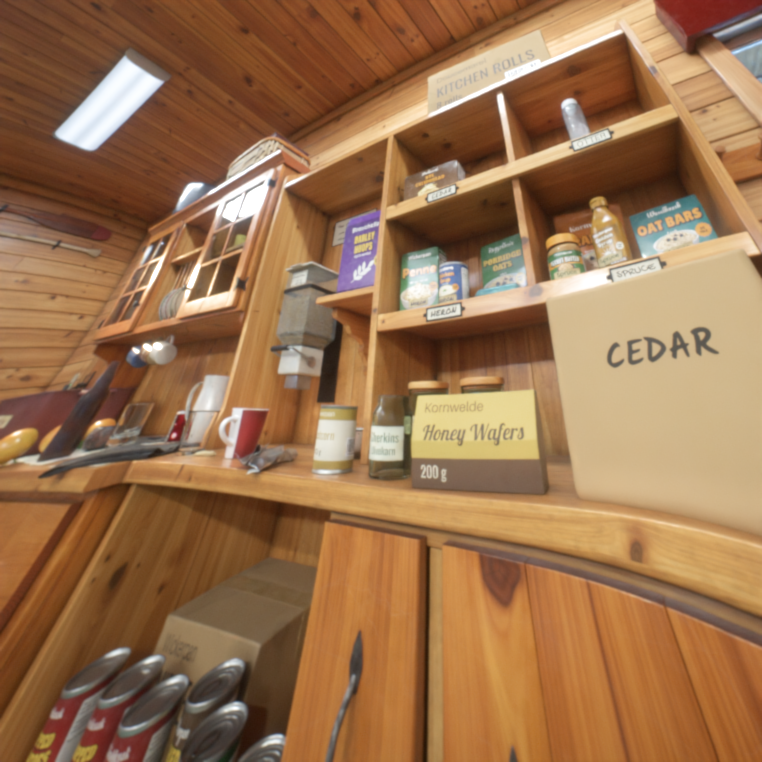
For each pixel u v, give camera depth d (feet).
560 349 1.525
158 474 2.326
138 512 2.500
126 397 4.862
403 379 2.744
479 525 1.220
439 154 4.264
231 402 3.207
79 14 5.400
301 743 1.246
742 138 2.807
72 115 7.011
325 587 1.409
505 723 1.013
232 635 2.109
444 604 1.178
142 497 2.530
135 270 6.423
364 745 1.155
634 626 0.957
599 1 4.765
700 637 0.906
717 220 2.156
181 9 5.357
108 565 2.364
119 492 2.536
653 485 1.110
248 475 1.903
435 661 1.180
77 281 9.438
